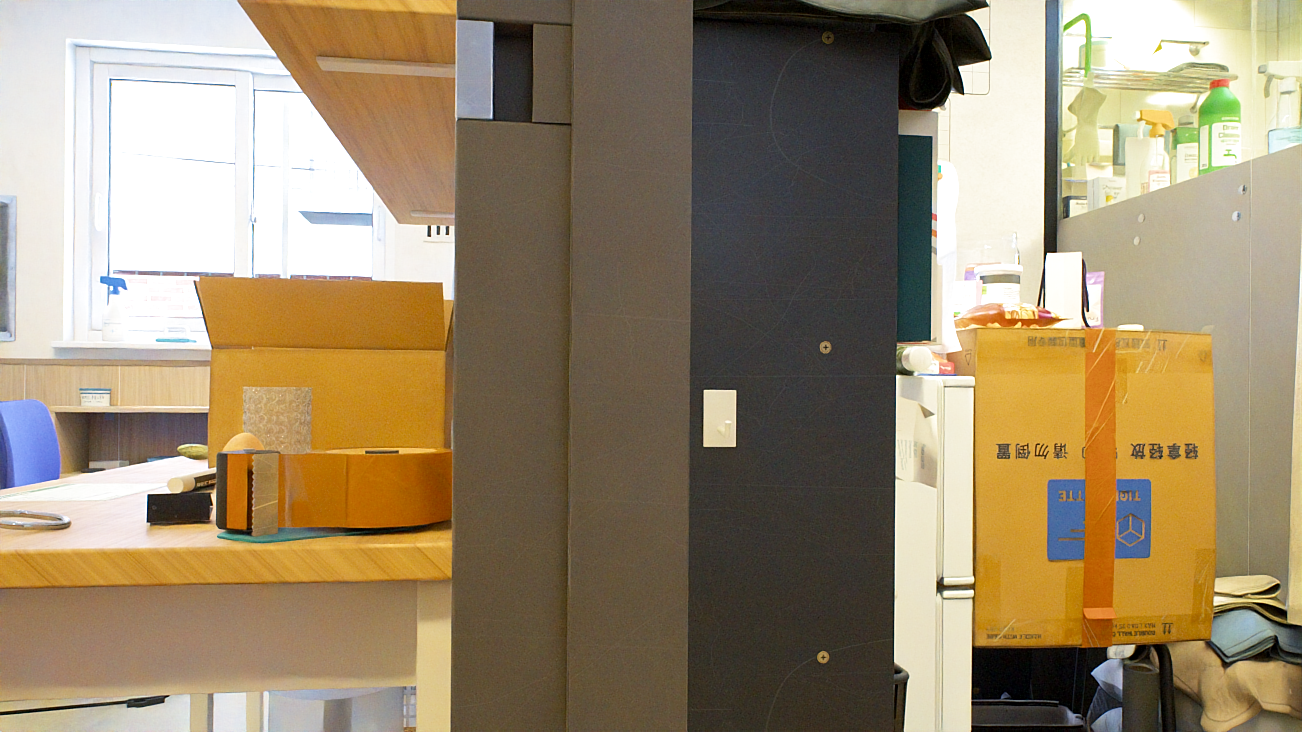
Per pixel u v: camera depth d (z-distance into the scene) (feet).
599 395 1.323
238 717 7.674
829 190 2.812
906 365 4.276
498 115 1.394
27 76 10.330
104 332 10.415
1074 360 4.594
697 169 2.753
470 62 1.336
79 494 2.724
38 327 10.345
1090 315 5.493
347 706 3.781
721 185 2.764
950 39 2.891
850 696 2.821
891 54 2.841
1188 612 4.689
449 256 10.997
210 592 1.987
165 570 1.830
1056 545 4.576
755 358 2.778
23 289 10.323
